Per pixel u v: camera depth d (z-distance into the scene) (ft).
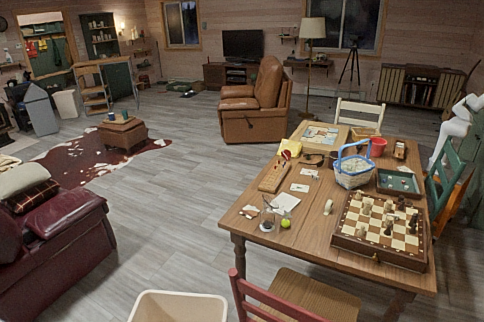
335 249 3.237
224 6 18.196
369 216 3.433
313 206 4.002
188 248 6.524
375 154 5.209
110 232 6.145
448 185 4.153
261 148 11.247
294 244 3.354
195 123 14.244
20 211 5.391
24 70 14.523
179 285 5.583
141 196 8.555
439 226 5.805
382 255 2.948
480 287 4.889
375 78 15.665
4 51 13.302
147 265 6.083
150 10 21.259
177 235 6.939
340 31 15.663
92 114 16.459
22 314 4.407
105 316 4.938
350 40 14.271
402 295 2.948
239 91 12.692
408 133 11.975
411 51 14.086
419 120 13.380
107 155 11.297
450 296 4.838
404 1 13.182
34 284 4.582
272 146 11.369
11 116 14.382
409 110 14.807
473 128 7.295
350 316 3.372
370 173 4.237
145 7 21.359
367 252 3.039
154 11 21.120
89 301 5.229
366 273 2.914
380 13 14.280
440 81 12.871
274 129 11.167
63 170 10.276
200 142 12.059
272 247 3.754
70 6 16.031
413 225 3.060
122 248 6.572
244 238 3.961
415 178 4.294
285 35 16.553
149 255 6.354
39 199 5.766
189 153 11.136
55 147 12.349
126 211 7.894
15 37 13.636
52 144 12.733
